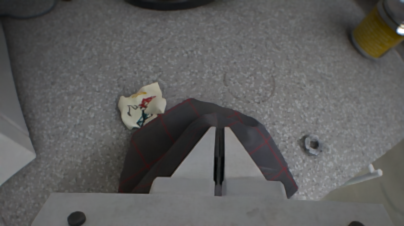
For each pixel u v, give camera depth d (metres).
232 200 0.095
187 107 0.329
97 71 0.333
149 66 0.339
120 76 0.335
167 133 0.331
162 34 0.343
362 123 0.362
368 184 1.332
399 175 1.358
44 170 0.321
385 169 1.349
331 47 0.366
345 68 0.366
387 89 0.372
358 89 0.365
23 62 0.324
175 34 0.345
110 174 0.328
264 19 0.358
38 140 0.322
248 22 0.355
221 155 0.135
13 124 0.261
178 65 0.342
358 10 0.383
